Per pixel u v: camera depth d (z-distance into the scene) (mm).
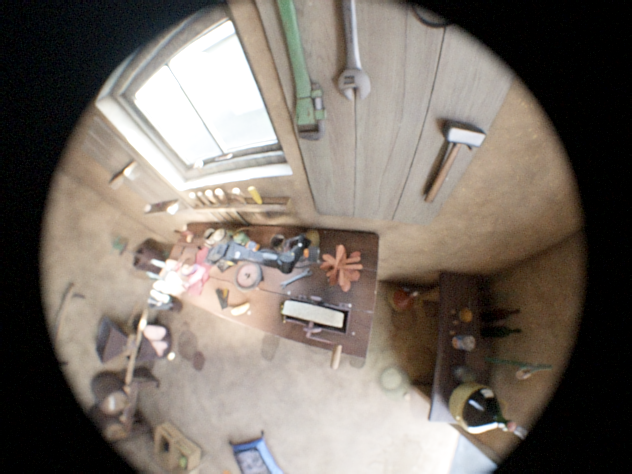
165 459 905
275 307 749
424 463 745
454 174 379
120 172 585
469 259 790
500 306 744
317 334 664
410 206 561
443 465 686
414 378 1103
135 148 494
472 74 153
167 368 1522
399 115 294
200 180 749
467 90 184
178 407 1293
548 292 417
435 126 285
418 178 440
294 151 485
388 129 335
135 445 867
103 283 1163
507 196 367
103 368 1043
